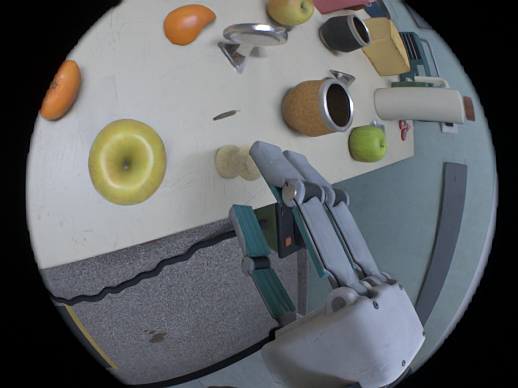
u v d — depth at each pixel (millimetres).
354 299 79
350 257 112
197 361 1124
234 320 1266
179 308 1030
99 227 188
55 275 588
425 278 804
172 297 1002
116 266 817
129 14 155
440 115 362
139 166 157
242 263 166
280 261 1430
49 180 143
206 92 243
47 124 129
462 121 317
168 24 184
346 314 77
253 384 963
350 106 282
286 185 120
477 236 550
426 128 713
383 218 977
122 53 171
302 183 114
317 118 262
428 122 698
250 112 283
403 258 908
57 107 113
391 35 355
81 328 641
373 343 64
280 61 301
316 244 100
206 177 260
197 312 1100
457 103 302
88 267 726
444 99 331
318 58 350
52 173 145
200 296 1102
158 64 201
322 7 324
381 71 489
